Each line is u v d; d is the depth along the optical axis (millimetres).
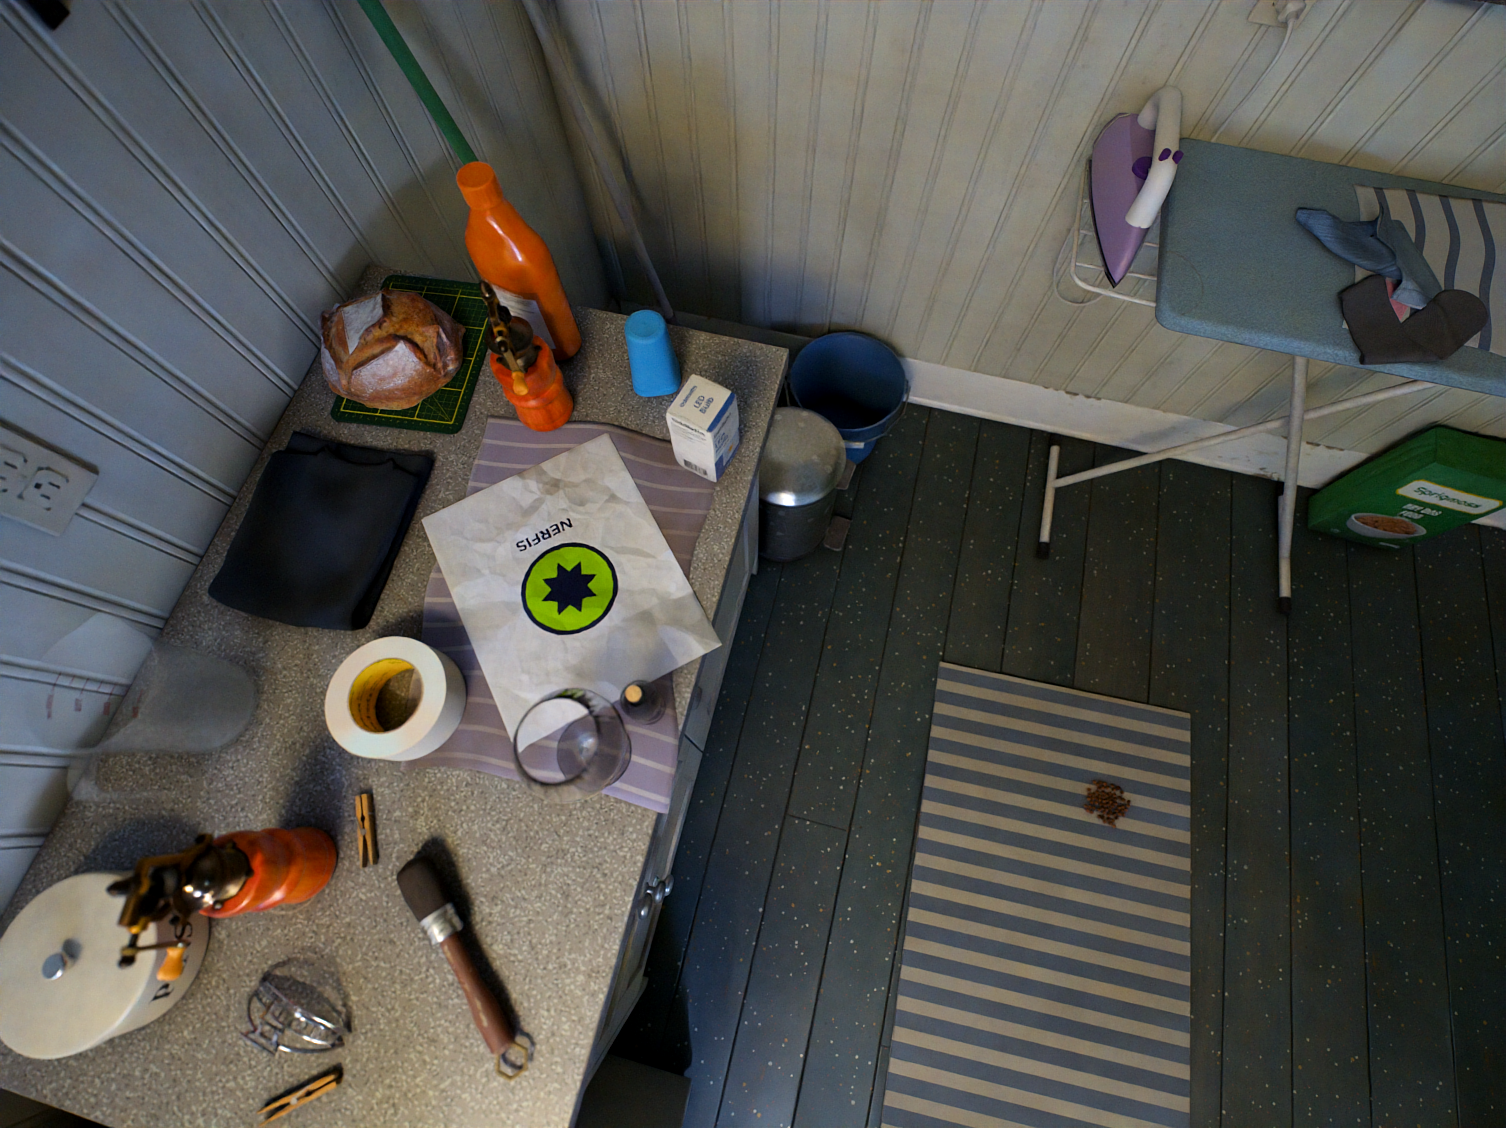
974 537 1778
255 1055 622
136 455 691
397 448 840
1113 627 1694
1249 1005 1413
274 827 636
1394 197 1014
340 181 863
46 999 578
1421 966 1436
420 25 933
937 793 1553
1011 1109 1348
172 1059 621
